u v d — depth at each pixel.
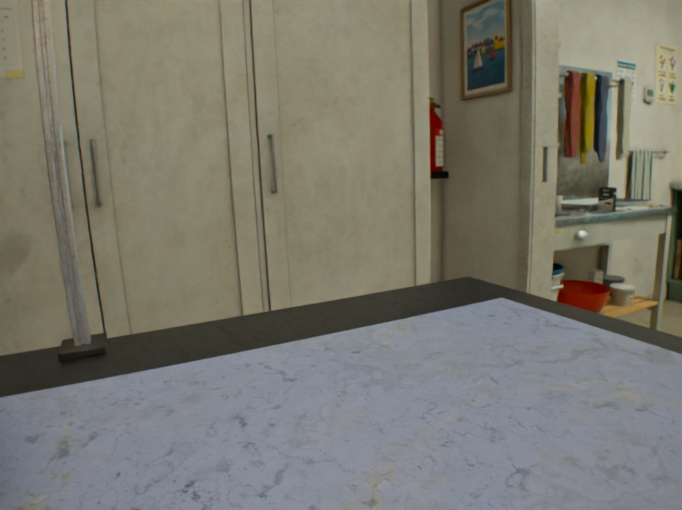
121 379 0.520
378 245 1.543
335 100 1.395
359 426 0.409
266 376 0.518
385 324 0.675
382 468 0.349
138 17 1.129
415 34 1.464
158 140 1.203
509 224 1.909
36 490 0.327
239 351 0.598
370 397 0.461
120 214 1.194
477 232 2.096
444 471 0.341
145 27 1.141
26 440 0.394
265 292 1.401
